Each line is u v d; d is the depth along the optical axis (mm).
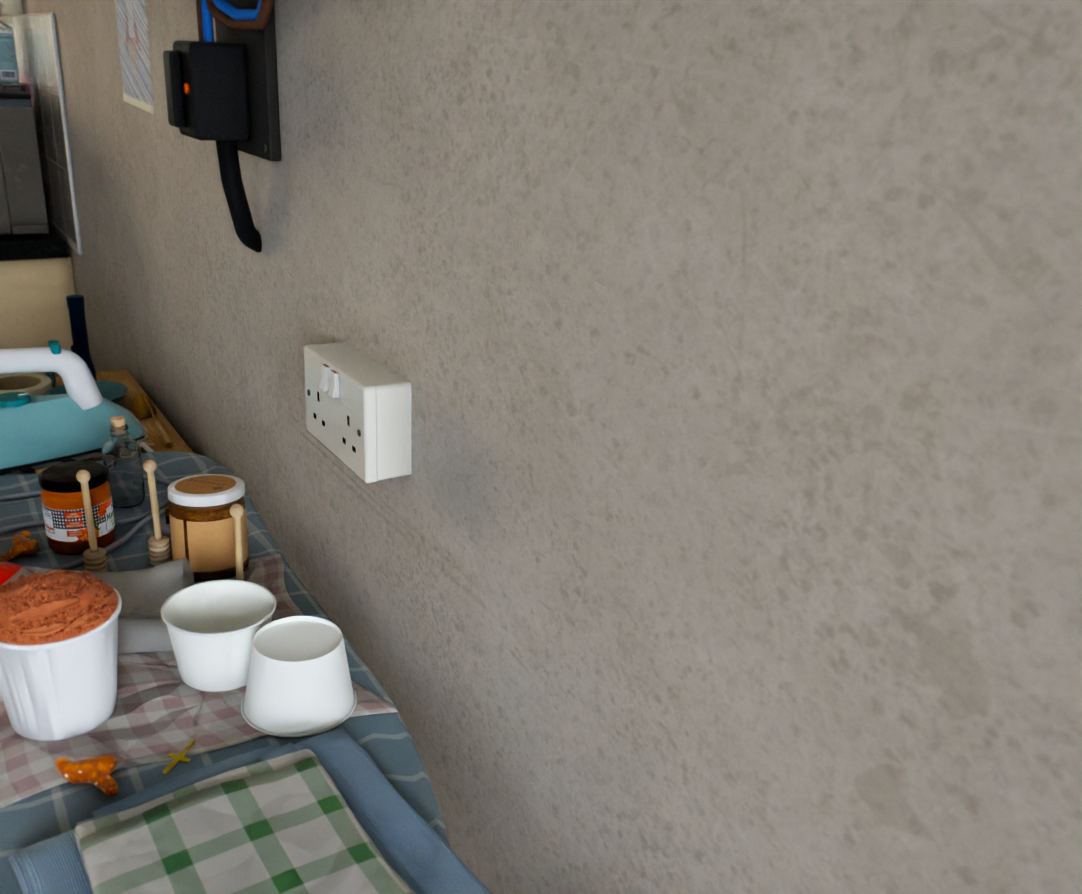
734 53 482
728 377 521
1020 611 398
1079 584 376
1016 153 370
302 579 1211
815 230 457
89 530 980
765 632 527
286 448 1184
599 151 584
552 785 753
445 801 936
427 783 742
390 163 824
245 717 794
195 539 973
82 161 2055
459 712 878
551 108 618
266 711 779
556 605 707
